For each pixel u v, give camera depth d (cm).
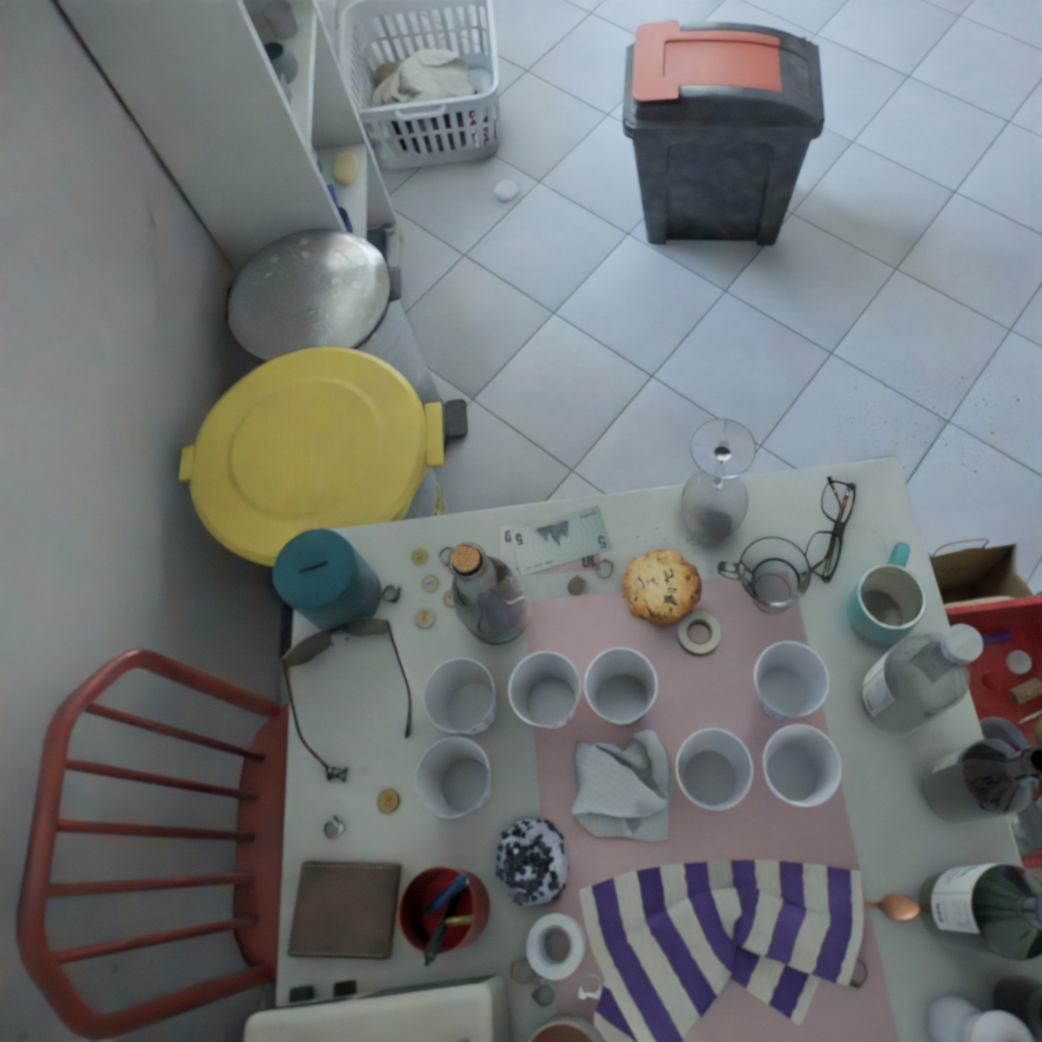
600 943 95.8
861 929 94.6
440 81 248.5
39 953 91.0
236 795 128.4
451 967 95.9
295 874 101.0
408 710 106.4
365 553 118.8
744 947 93.9
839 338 217.3
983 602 140.7
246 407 145.5
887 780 102.1
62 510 115.3
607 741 105.7
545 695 107.9
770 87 190.3
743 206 220.1
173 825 132.4
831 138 247.8
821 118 192.0
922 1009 91.7
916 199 236.1
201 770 143.1
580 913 97.5
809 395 210.4
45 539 111.0
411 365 178.6
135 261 143.2
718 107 190.4
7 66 115.9
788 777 102.0
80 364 123.8
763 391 211.6
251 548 134.3
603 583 115.0
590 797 99.6
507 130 256.3
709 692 107.7
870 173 241.2
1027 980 88.8
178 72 140.0
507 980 95.0
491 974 95.3
